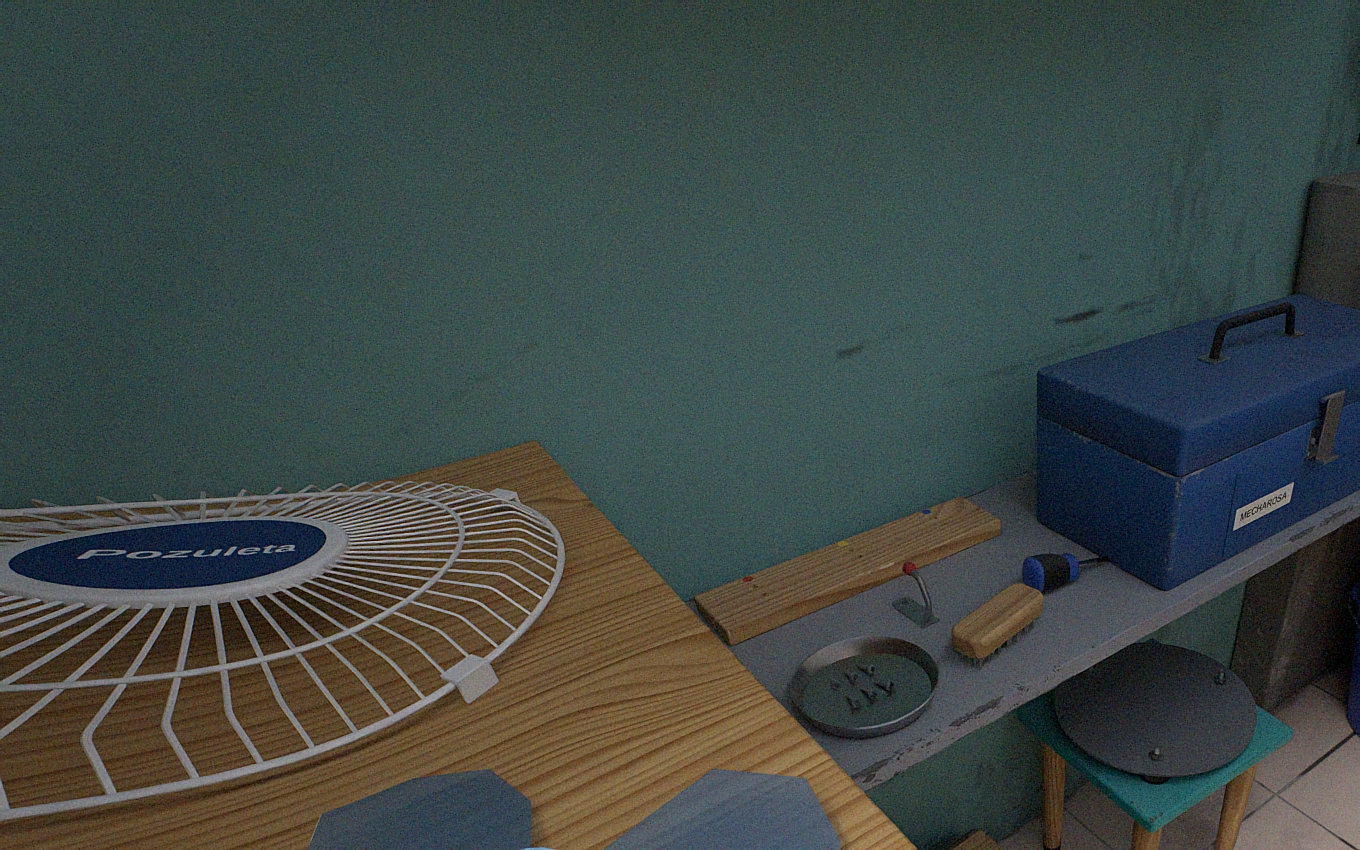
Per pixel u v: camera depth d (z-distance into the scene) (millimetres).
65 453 498
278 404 517
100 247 475
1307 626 1485
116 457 503
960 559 814
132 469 507
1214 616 1432
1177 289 976
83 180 468
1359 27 958
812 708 637
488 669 378
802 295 690
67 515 496
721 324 658
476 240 532
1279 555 835
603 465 653
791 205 646
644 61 544
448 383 557
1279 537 842
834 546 799
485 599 440
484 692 379
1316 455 802
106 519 426
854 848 308
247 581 377
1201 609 1390
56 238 471
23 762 350
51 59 457
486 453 593
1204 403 703
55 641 409
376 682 386
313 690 382
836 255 691
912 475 857
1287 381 743
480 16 500
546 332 580
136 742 357
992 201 760
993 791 1251
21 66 456
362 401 535
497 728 361
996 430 902
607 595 441
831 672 672
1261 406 714
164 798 332
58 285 476
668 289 619
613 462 657
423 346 540
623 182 565
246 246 489
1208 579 783
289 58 476
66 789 338
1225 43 841
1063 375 757
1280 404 732
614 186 563
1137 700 1103
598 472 653
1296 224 1057
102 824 324
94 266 476
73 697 379
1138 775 1031
